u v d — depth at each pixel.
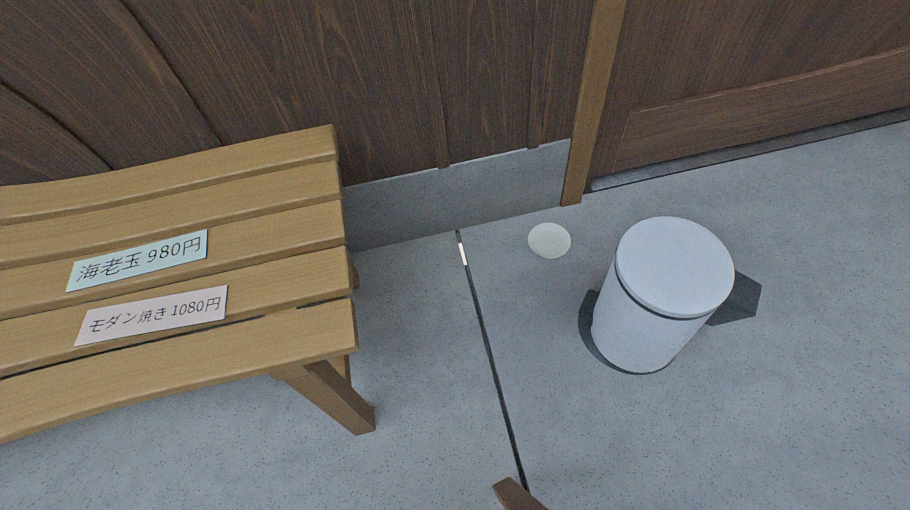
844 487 0.775
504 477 0.808
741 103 1.044
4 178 0.733
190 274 0.592
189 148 0.753
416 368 0.923
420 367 0.924
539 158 0.957
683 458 0.804
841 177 1.109
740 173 1.135
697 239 0.721
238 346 0.524
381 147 0.845
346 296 1.021
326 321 0.534
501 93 0.807
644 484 0.787
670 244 0.718
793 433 0.814
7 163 0.714
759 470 0.786
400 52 0.701
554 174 1.011
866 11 0.933
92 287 0.579
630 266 0.705
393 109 0.783
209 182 0.673
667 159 1.154
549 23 0.710
